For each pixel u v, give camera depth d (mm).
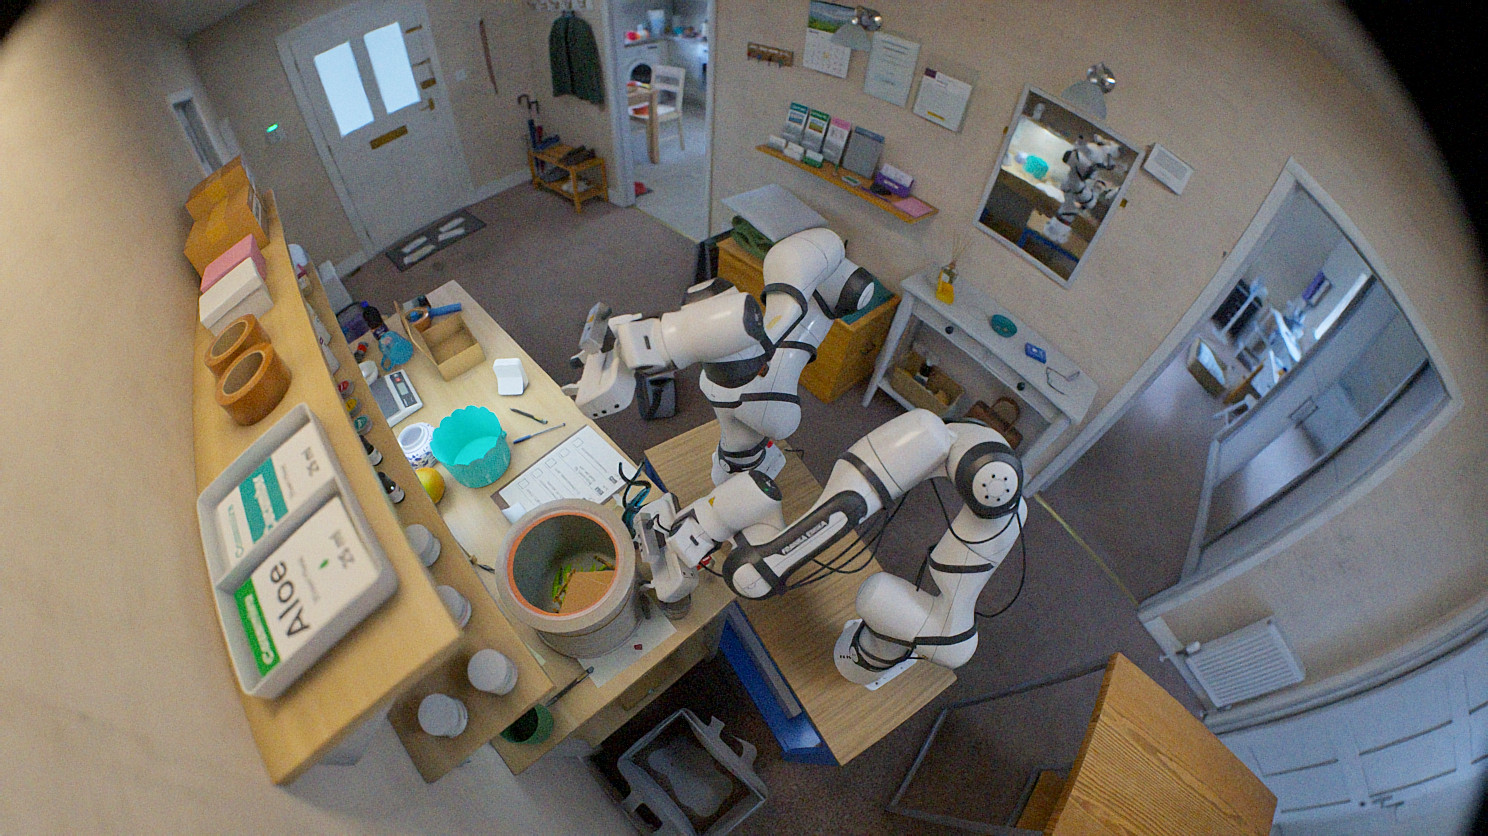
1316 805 816
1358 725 617
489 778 780
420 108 2540
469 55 2415
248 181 685
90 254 255
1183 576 1961
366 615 359
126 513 269
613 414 2405
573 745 1276
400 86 2295
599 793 1447
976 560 709
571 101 2836
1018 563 2048
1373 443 662
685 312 651
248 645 337
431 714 561
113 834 109
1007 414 2045
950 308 1671
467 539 1138
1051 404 1540
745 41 1635
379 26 1784
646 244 3098
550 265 3005
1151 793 726
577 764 1507
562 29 2191
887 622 823
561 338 2661
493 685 580
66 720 117
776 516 820
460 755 580
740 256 2195
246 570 360
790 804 1626
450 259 3114
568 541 1049
